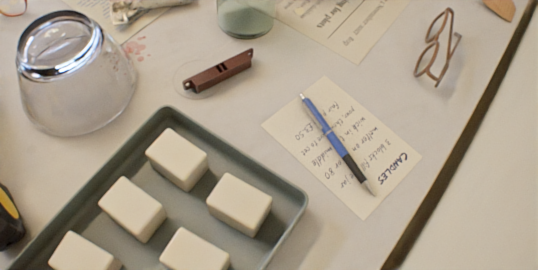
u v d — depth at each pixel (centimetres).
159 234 36.8
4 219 31.4
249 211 35.2
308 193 40.3
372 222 39.0
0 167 39.5
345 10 54.5
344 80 48.0
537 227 15.7
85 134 42.3
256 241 37.1
